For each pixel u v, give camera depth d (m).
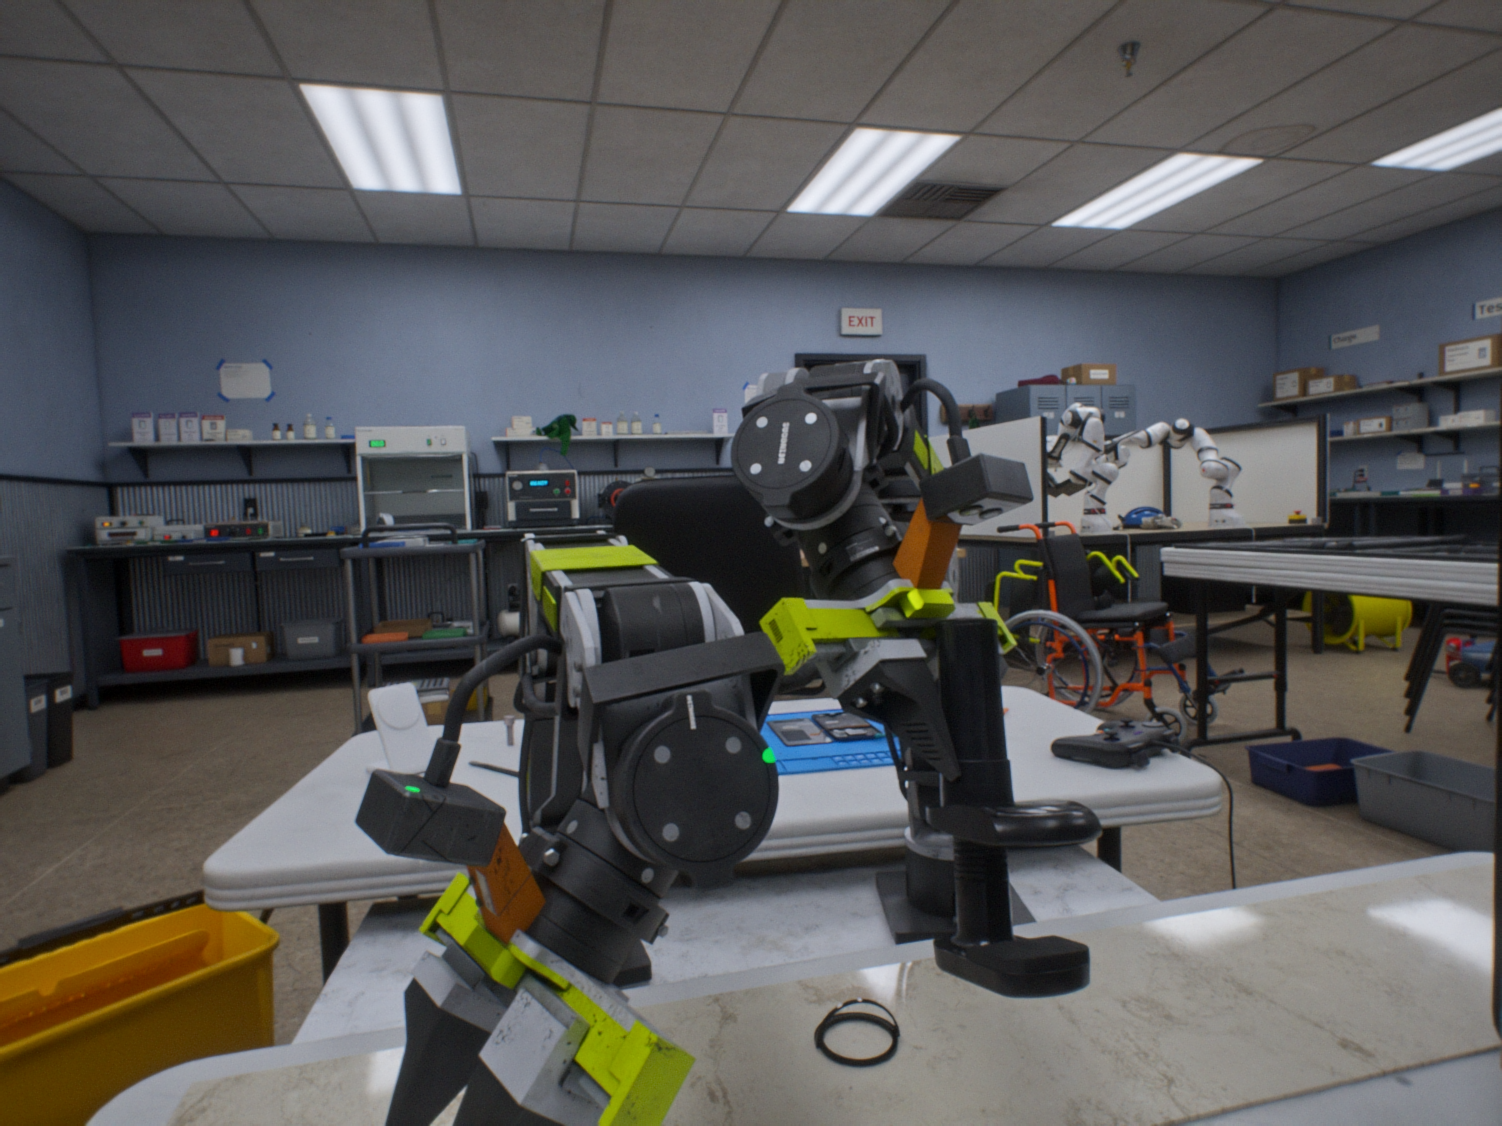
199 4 2.986
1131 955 0.670
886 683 0.433
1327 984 0.622
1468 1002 0.594
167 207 4.857
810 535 0.512
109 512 5.276
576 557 0.545
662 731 0.328
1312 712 3.777
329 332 5.574
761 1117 0.507
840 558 0.488
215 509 5.445
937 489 0.453
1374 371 6.600
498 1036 0.333
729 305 6.220
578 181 4.697
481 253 5.782
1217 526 4.979
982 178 4.869
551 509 5.388
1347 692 4.120
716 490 2.268
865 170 4.683
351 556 3.236
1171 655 3.354
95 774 3.505
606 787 0.347
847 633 0.448
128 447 5.126
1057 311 6.887
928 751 0.444
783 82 3.685
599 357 6.009
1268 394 7.436
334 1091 0.544
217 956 1.475
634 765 0.322
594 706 0.339
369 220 5.187
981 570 6.810
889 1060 0.555
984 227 5.749
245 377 5.464
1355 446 6.781
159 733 4.169
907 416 0.582
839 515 0.488
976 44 3.435
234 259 5.418
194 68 3.400
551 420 5.948
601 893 0.357
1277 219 5.806
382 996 0.789
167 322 5.343
